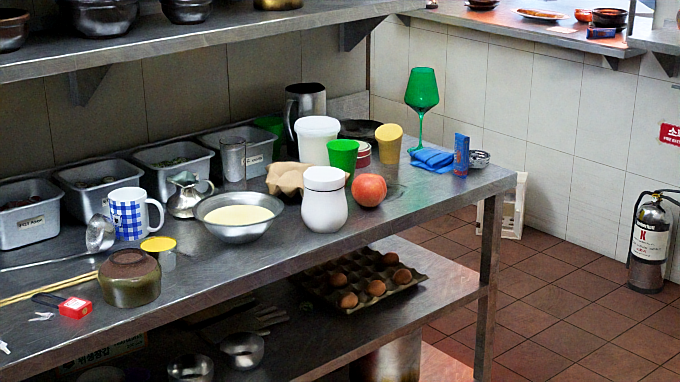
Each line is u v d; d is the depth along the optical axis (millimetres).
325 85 2545
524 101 3822
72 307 1587
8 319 1588
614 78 3450
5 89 1926
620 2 4508
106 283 1608
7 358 1469
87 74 1976
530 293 3398
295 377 1983
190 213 1970
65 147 2060
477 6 3887
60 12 1831
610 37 3376
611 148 3542
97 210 1952
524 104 3826
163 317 1639
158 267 1652
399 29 4304
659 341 3072
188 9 1942
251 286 1764
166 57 2170
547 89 3712
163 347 2102
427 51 4195
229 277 1735
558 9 3921
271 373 1998
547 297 3368
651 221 3279
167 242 1772
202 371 1978
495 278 2394
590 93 3553
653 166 3416
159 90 2184
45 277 1739
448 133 4226
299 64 2458
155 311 1622
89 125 2085
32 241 1873
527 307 3298
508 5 4019
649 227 3290
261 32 2007
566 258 3677
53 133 2030
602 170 3602
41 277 1739
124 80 2112
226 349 2046
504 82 3881
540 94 3746
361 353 2110
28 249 1857
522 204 3785
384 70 4462
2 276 1744
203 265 1784
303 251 1841
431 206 2072
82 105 2041
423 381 2514
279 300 2312
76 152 2083
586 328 3156
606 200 3624
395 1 2260
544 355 2994
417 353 2443
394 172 2270
